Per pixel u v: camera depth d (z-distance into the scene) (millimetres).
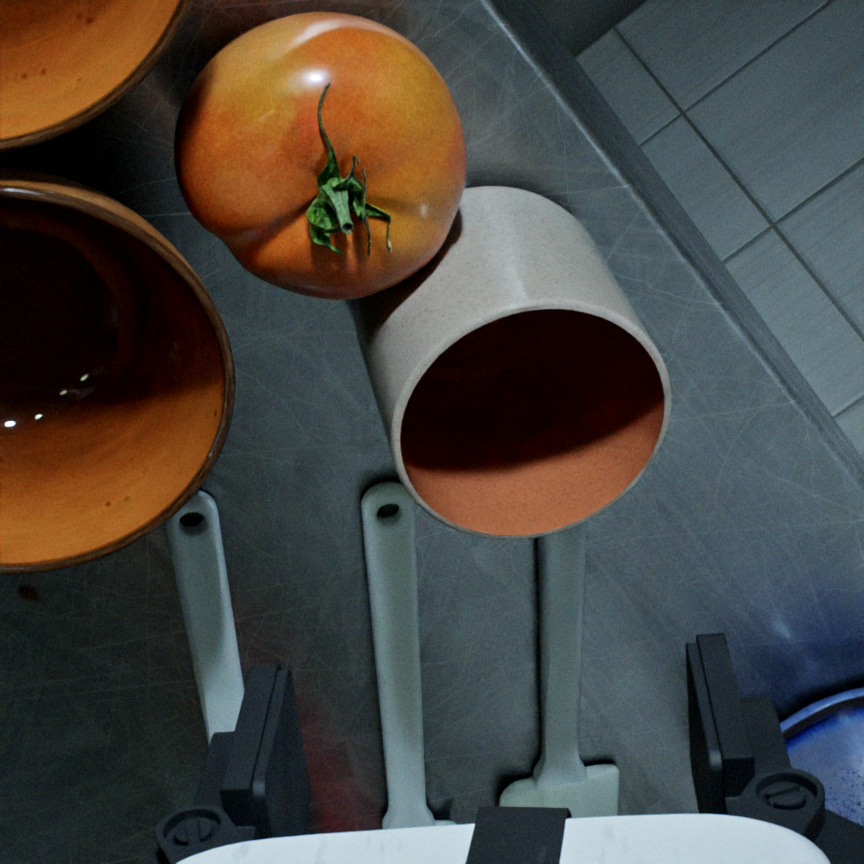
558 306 418
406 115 406
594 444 480
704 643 286
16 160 452
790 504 581
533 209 465
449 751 619
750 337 537
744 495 574
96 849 613
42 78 390
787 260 1071
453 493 469
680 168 1219
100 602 546
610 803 645
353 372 513
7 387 471
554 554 563
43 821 599
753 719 277
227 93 403
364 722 602
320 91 398
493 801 640
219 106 403
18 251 451
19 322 464
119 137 454
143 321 460
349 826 632
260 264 426
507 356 520
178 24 368
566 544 562
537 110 473
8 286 457
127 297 459
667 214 596
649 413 457
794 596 607
